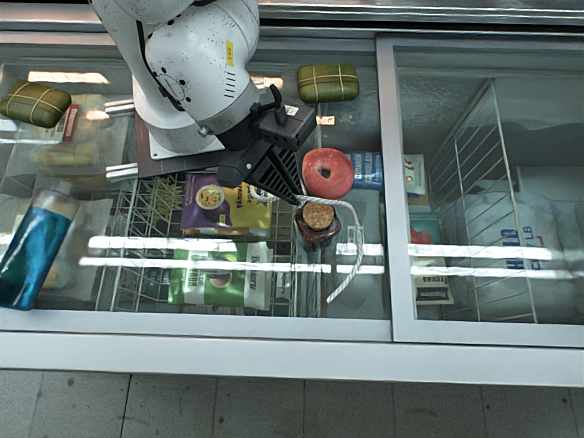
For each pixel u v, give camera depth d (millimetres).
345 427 1229
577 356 503
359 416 1240
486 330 520
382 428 1228
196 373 496
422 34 703
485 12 648
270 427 1229
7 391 1266
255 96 387
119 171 606
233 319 540
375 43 705
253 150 417
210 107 365
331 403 1253
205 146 601
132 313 543
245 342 509
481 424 1232
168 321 539
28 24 712
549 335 518
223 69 352
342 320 540
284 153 461
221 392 1265
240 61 372
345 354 504
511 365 499
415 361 501
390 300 541
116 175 600
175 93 362
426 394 1263
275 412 1244
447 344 513
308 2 664
